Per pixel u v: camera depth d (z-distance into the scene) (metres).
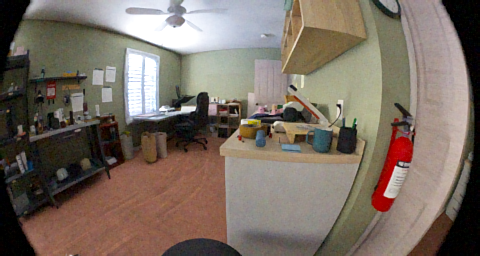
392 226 0.275
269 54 3.319
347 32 0.374
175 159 2.353
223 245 0.468
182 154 2.589
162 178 1.724
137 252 0.608
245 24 2.113
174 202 1.299
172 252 0.393
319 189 0.491
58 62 0.750
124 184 1.417
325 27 0.397
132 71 2.247
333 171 0.464
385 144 0.348
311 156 0.473
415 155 0.270
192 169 2.056
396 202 0.319
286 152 0.500
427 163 0.185
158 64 2.950
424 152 0.214
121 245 0.605
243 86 3.641
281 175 0.519
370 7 0.255
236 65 3.574
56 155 0.847
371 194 0.390
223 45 3.236
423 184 0.180
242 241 0.650
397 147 0.274
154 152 2.131
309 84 1.344
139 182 1.537
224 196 1.479
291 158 0.493
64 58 0.837
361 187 0.400
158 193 1.401
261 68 3.230
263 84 3.298
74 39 0.899
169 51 3.326
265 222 0.583
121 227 0.783
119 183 1.407
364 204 0.404
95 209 0.836
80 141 1.316
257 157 0.524
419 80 0.234
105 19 1.140
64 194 0.742
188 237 0.888
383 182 0.312
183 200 1.353
